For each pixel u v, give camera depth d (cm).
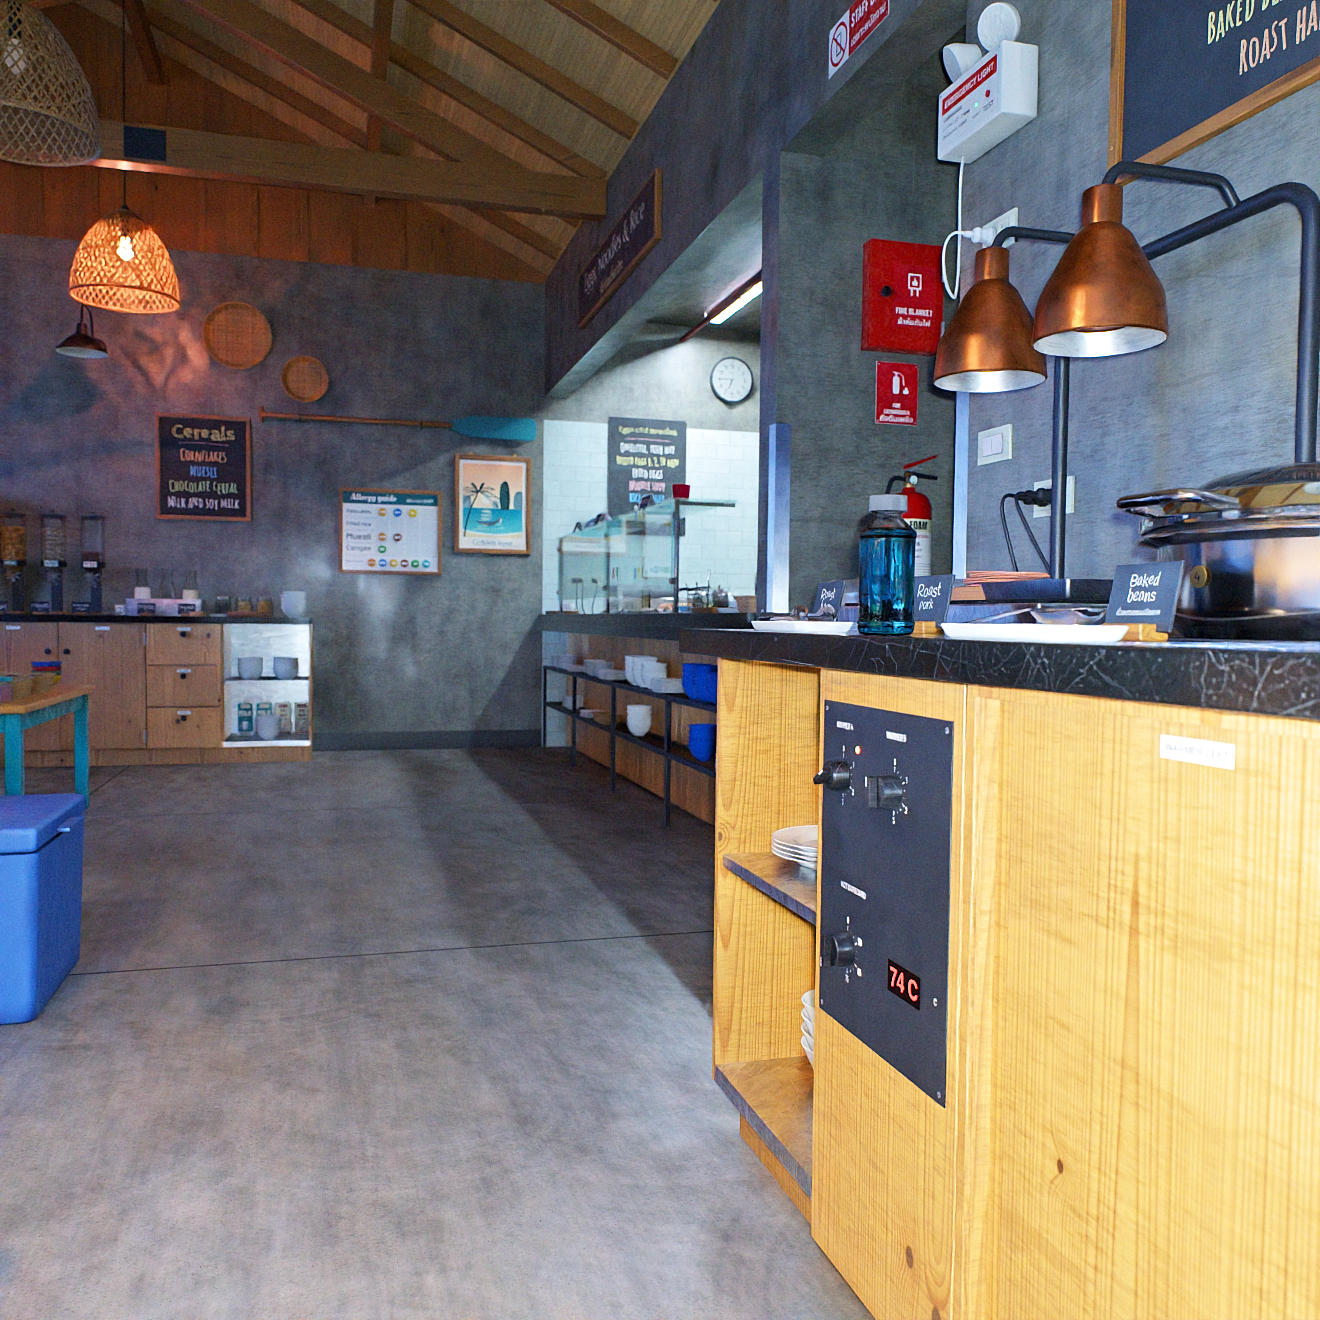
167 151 526.9
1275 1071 72.6
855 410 367.3
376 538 733.4
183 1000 256.8
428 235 735.0
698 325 742.4
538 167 613.6
